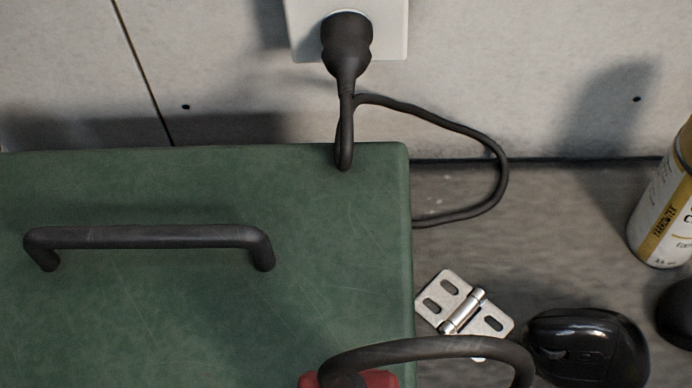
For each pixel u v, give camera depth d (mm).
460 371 621
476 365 622
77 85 643
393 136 711
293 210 475
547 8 558
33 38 588
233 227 424
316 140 718
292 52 538
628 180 703
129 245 426
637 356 576
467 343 277
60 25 575
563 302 646
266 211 476
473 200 701
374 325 435
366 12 500
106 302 450
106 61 615
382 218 469
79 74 629
